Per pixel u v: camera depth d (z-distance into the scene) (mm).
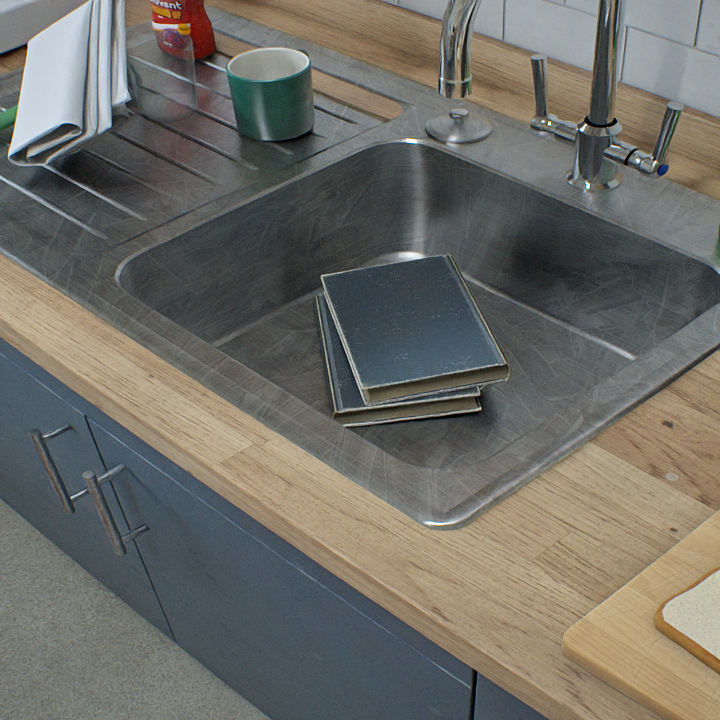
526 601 806
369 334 1181
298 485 897
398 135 1271
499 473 895
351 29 1464
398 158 1282
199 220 1165
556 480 890
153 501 1236
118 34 1267
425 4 1363
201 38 1409
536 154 1232
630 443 915
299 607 1122
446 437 1149
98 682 1737
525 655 772
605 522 856
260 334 1277
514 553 839
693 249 1097
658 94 1209
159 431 948
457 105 1315
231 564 1186
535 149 1239
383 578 827
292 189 1220
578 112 1288
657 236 1114
